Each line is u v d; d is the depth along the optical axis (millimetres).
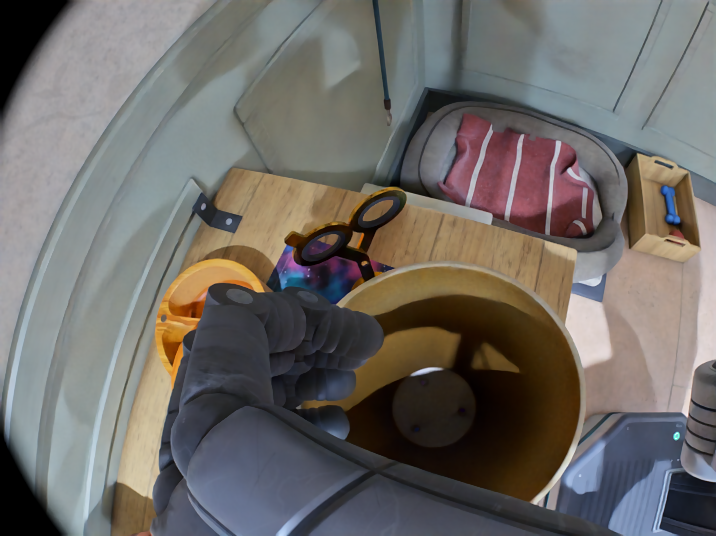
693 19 641
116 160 249
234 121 419
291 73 500
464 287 233
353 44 658
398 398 334
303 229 404
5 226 157
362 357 97
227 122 407
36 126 162
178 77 283
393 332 277
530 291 205
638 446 759
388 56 865
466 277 221
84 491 251
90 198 232
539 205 1178
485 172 1238
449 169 1253
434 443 319
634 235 1173
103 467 283
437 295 247
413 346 307
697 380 224
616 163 1137
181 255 398
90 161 225
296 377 118
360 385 279
